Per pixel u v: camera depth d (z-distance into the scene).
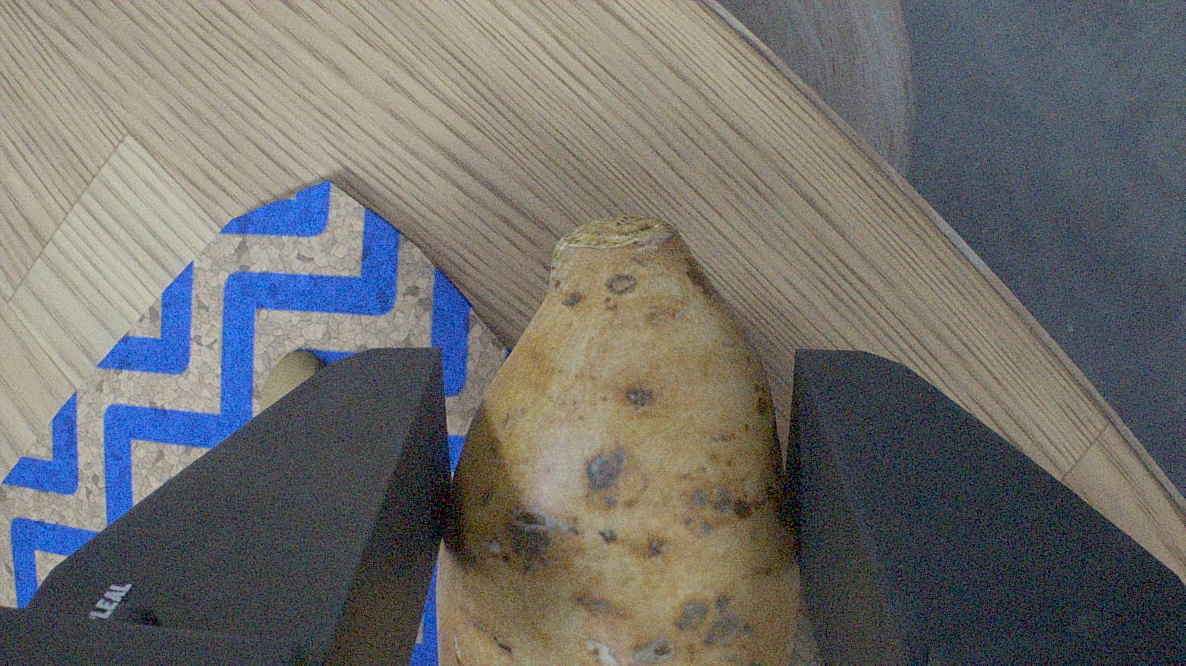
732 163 0.170
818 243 0.171
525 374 0.135
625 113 0.170
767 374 0.172
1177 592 0.087
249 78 0.171
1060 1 0.935
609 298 0.132
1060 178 0.949
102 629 0.074
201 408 0.171
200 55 0.171
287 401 0.127
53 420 0.172
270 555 0.096
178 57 0.171
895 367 0.137
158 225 0.174
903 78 0.413
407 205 0.172
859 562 0.101
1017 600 0.088
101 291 0.175
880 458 0.114
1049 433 0.172
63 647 0.071
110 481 0.173
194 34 0.171
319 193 0.168
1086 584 0.090
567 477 0.125
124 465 0.172
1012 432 0.172
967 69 0.944
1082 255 0.954
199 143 0.172
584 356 0.129
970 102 0.947
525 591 0.125
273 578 0.092
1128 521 0.172
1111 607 0.086
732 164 0.170
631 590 0.122
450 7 0.169
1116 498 0.172
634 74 0.169
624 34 0.169
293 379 0.164
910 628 0.086
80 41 0.172
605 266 0.135
